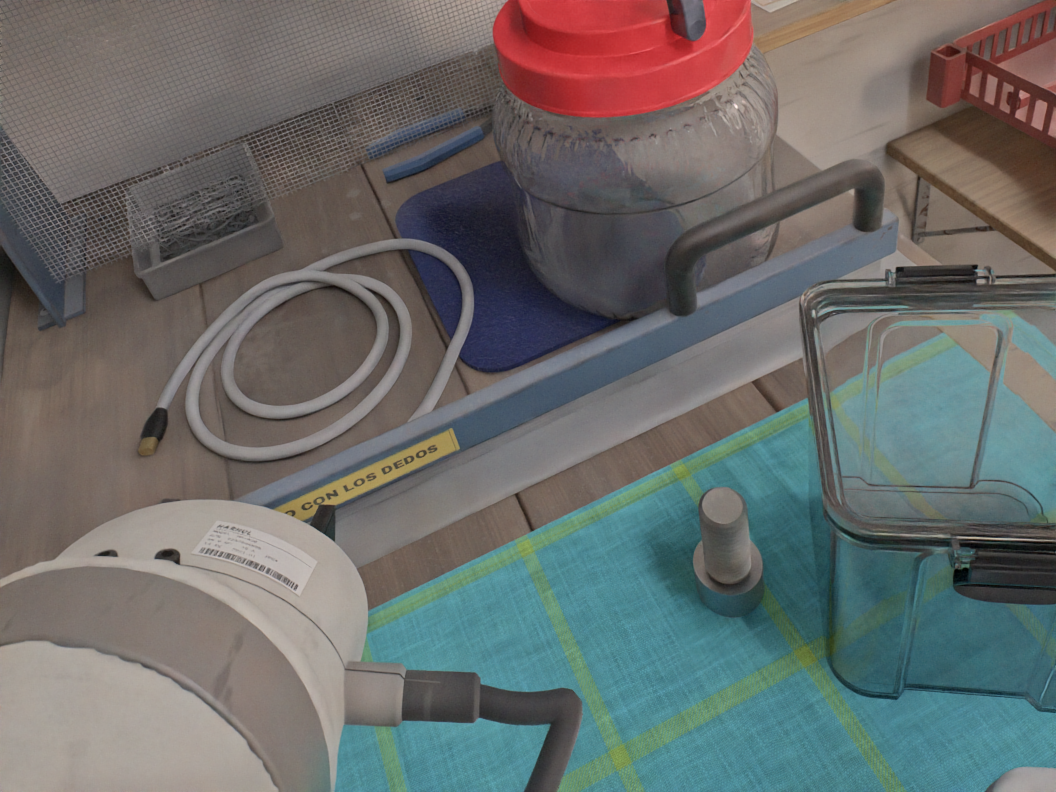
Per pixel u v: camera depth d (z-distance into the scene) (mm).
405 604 428
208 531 186
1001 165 1106
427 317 582
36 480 539
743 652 381
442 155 712
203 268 651
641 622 400
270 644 150
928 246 1345
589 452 476
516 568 432
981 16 1127
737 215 460
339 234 670
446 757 372
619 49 442
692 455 461
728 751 354
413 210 668
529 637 404
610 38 438
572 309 556
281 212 707
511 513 457
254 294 617
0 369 633
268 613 167
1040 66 1128
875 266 527
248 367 578
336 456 451
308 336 590
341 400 540
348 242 660
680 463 459
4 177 643
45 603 139
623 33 436
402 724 386
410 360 555
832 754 346
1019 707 346
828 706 359
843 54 1073
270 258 664
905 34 1094
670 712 369
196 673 133
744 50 461
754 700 366
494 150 717
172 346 609
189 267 645
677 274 460
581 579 421
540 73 448
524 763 365
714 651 384
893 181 1234
